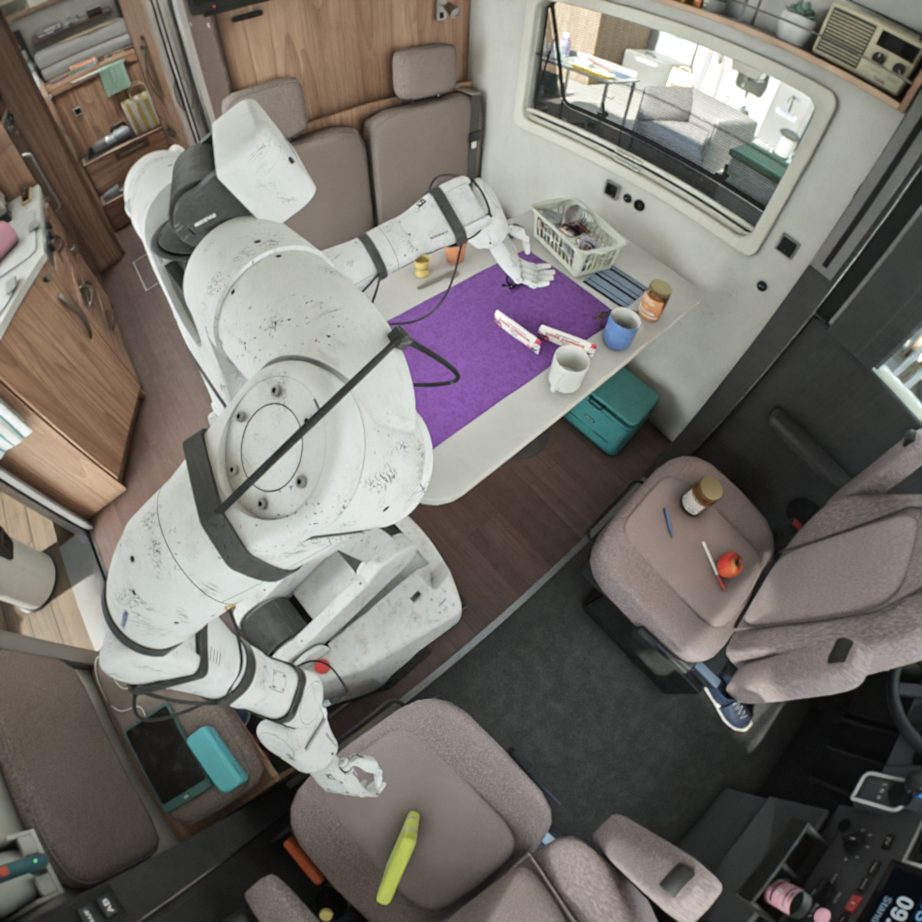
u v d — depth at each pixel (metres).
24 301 1.042
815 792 0.991
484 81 1.395
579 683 1.384
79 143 2.192
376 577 1.014
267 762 0.948
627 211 1.350
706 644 1.008
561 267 1.263
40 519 1.559
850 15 0.450
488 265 1.251
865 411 0.880
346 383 0.205
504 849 0.767
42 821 0.473
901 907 0.356
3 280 1.045
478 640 1.450
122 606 0.247
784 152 0.833
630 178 1.236
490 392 1.026
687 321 1.436
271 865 0.814
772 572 0.997
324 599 1.131
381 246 0.655
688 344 1.491
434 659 1.418
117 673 0.289
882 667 0.533
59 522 1.401
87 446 1.395
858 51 0.487
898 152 0.487
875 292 0.707
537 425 0.990
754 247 1.053
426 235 0.671
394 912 0.688
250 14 0.805
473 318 1.139
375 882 0.722
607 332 1.079
